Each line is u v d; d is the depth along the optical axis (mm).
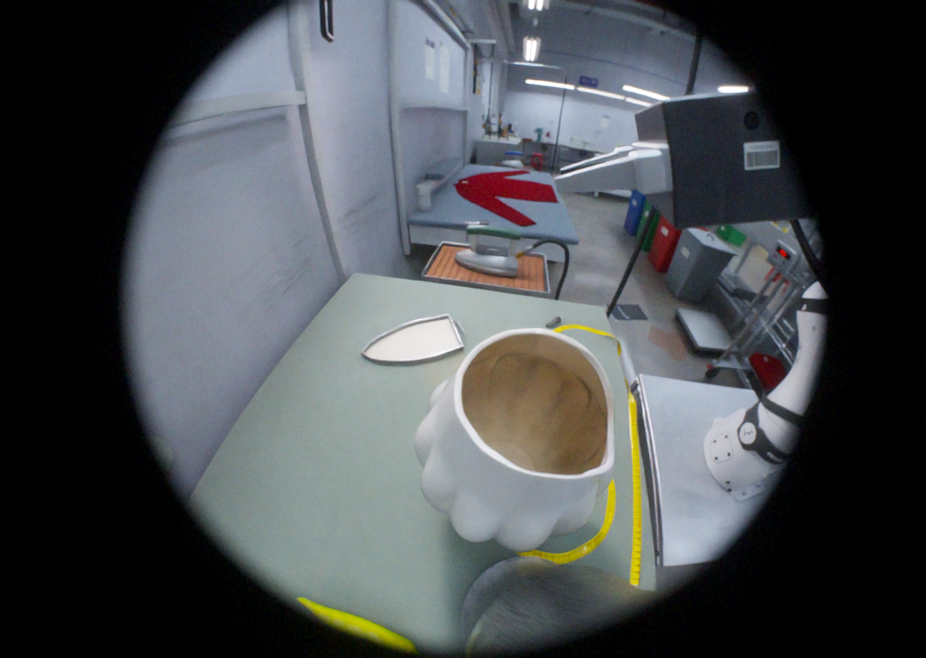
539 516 152
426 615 203
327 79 507
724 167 77
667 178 92
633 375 1449
